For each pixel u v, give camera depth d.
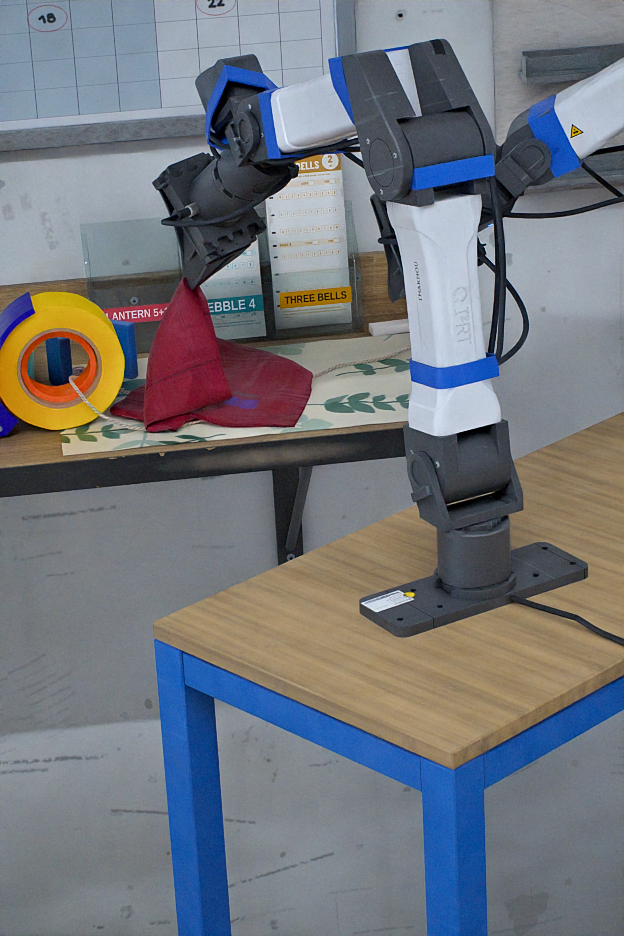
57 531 2.700
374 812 2.897
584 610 2.007
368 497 2.741
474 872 1.850
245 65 2.209
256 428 2.339
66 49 2.484
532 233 2.652
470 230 1.949
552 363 2.713
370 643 1.970
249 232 2.305
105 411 2.404
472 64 2.571
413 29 2.547
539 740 1.872
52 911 2.882
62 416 2.355
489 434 2.007
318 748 2.853
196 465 2.307
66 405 2.352
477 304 1.969
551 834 2.946
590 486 2.252
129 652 2.770
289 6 2.502
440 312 1.954
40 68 2.488
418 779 1.836
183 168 2.285
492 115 2.595
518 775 2.908
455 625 1.993
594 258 2.674
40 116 2.506
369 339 2.568
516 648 1.948
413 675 1.913
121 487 2.692
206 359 2.351
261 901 2.920
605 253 2.674
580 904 2.990
